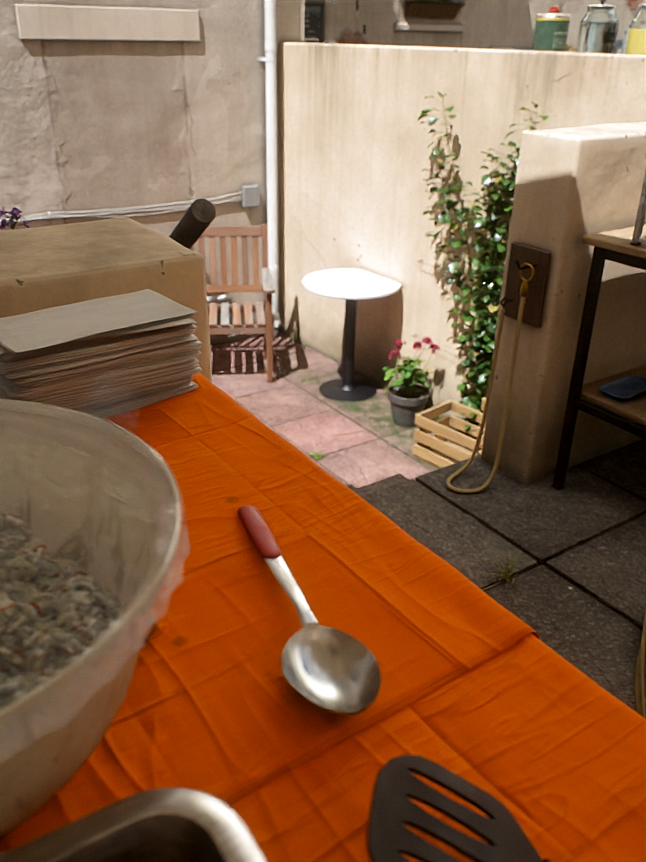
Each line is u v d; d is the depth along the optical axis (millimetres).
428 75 4128
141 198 5050
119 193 4959
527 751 512
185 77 4914
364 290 4593
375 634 608
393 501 2185
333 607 635
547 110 3568
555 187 1940
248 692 551
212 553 698
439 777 446
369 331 5116
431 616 626
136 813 354
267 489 800
